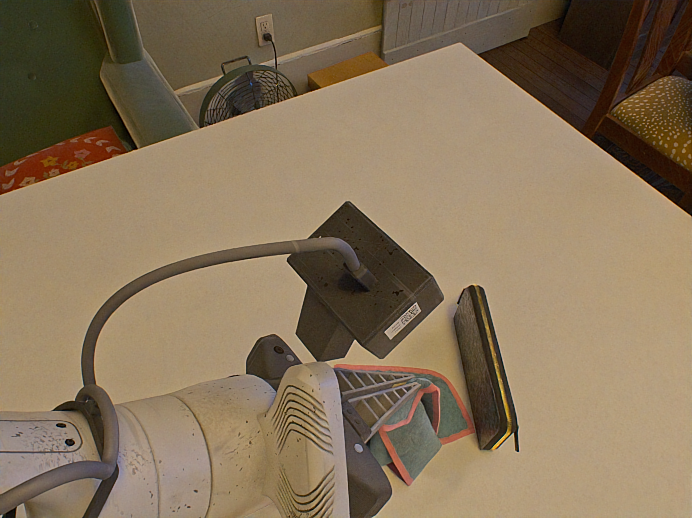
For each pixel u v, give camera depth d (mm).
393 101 921
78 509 180
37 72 1328
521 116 900
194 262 191
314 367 237
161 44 1714
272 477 242
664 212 761
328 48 2092
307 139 852
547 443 548
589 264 699
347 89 942
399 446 480
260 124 875
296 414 231
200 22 1733
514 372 598
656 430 558
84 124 1464
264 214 746
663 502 513
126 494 193
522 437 551
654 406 575
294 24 1940
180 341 617
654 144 1468
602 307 656
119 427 207
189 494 213
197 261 191
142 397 573
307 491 225
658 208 766
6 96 1319
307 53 2050
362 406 348
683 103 1525
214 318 637
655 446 548
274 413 242
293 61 2040
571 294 667
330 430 230
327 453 228
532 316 646
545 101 2334
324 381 234
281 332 626
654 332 634
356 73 2045
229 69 1926
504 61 2534
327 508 225
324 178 795
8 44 1258
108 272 678
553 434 554
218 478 225
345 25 2075
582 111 2291
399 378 414
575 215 755
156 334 622
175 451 213
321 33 2038
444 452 540
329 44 2084
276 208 754
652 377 597
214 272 681
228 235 721
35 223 729
